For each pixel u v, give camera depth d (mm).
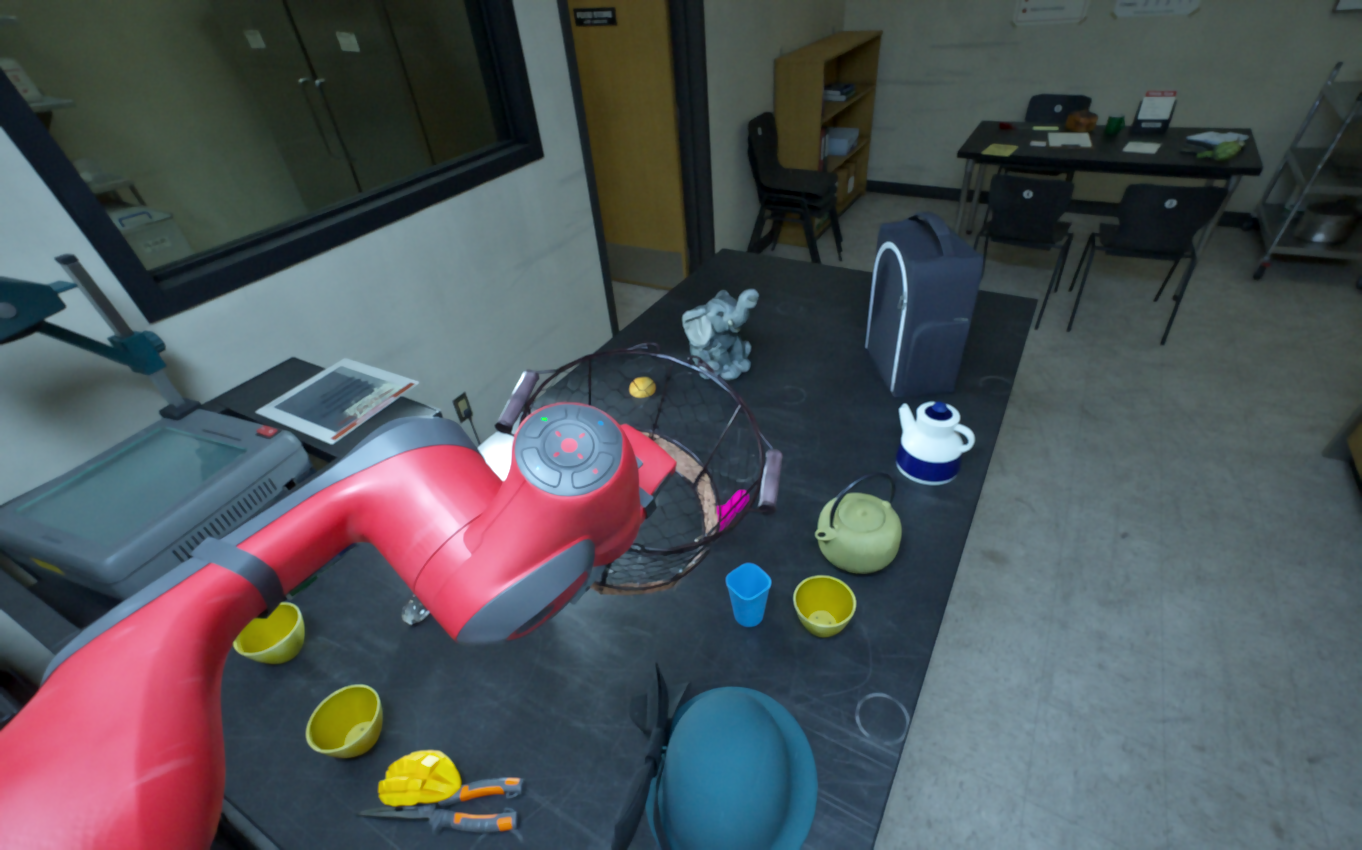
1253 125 4001
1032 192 3103
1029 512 2430
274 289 1723
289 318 1778
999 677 1918
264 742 985
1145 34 3999
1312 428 2698
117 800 276
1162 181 4364
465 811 885
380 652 1097
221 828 1574
